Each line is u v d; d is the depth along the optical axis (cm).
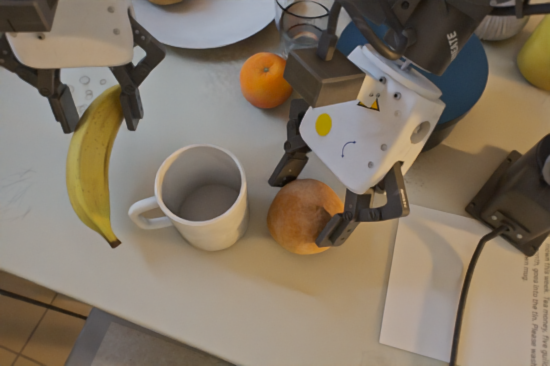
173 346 70.8
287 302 45.2
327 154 40.5
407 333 43.9
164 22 57.6
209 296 45.4
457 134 52.4
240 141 52.1
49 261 46.8
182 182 45.8
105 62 40.6
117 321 72.4
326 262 46.7
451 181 50.2
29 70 42.0
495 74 55.6
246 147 51.8
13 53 41.5
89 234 47.9
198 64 56.2
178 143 52.0
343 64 32.5
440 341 43.7
